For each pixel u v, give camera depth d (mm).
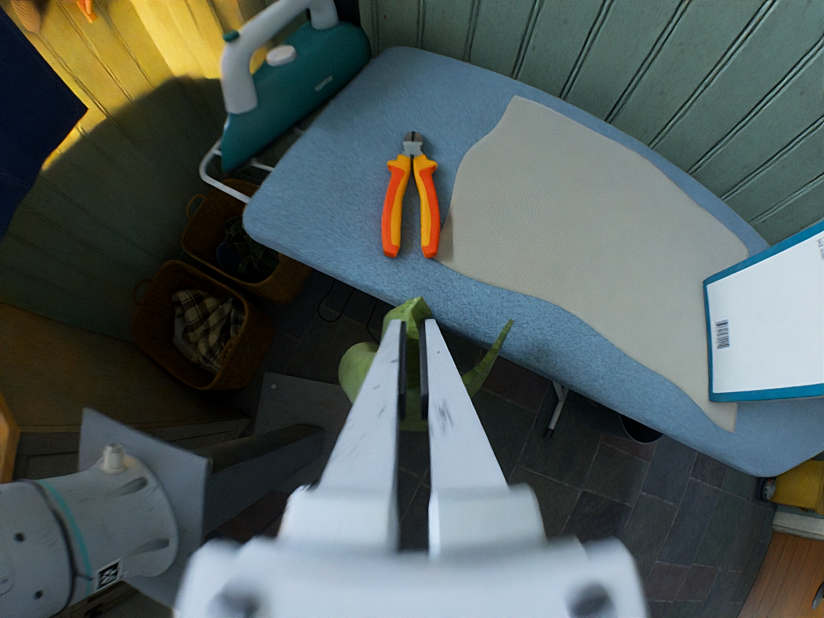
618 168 324
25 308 512
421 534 984
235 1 396
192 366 1040
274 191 305
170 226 978
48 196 483
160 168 817
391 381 82
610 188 315
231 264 1128
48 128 265
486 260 287
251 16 429
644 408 254
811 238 134
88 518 164
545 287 282
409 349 102
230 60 230
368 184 307
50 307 600
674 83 267
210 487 372
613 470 1036
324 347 1149
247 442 624
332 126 329
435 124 331
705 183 362
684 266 293
